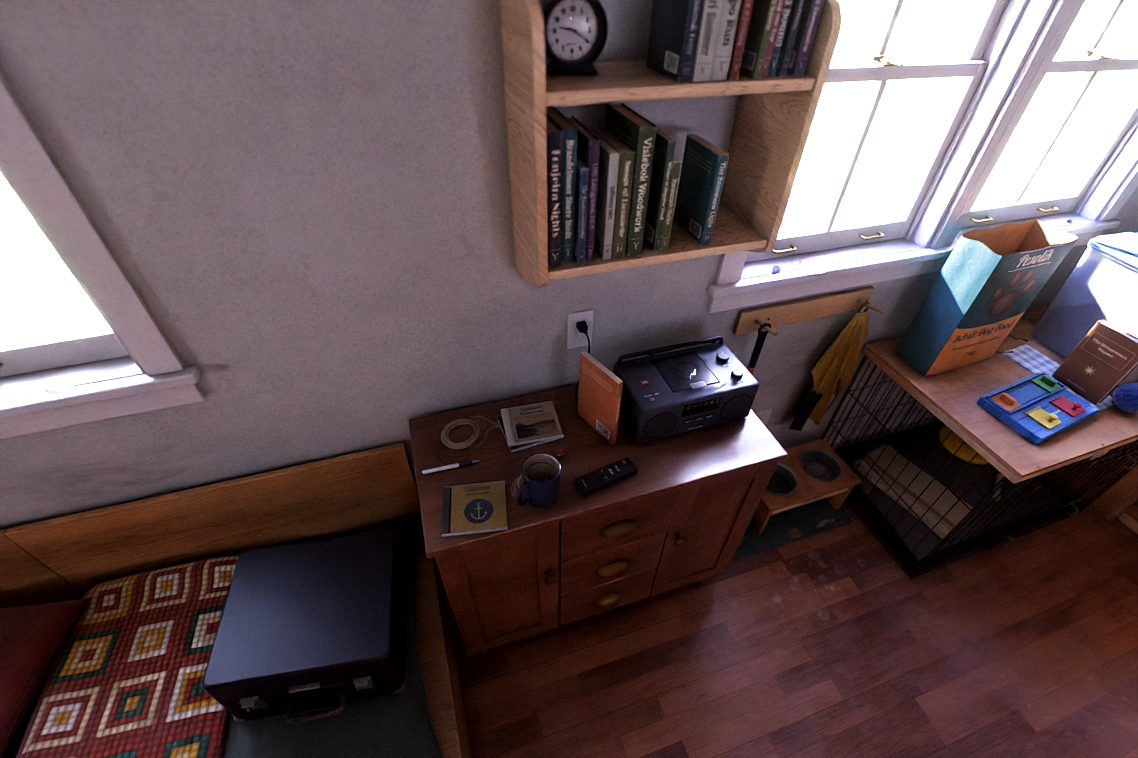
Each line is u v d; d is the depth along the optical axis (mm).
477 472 1206
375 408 1293
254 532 1398
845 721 1478
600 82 795
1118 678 1564
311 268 1010
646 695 1524
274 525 1404
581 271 965
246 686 989
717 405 1265
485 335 1252
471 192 1011
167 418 1125
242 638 1037
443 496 1142
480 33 842
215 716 1094
